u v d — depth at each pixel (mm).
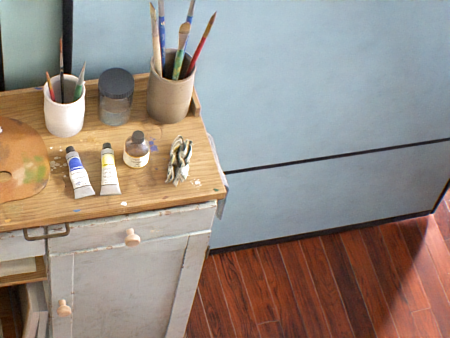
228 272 2511
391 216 2579
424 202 2553
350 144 2217
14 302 2297
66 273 1829
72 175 1697
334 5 1785
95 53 1777
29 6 1683
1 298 2351
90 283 1894
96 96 1830
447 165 2405
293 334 2397
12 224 1649
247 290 2477
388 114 2142
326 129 2142
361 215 2533
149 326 2125
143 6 1695
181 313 2088
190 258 1878
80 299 1945
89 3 1663
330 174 2314
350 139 2199
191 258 1879
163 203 1688
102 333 2107
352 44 1897
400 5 1819
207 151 1754
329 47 1892
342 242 2574
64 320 2001
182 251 1859
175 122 1787
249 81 1938
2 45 1754
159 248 1819
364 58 1945
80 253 1775
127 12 1701
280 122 2083
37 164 1721
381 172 2360
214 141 2094
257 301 2457
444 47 1964
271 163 2216
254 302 2455
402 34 1899
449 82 2081
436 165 2392
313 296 2467
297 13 1786
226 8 1739
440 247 2566
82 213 1665
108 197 1685
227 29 1790
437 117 2196
